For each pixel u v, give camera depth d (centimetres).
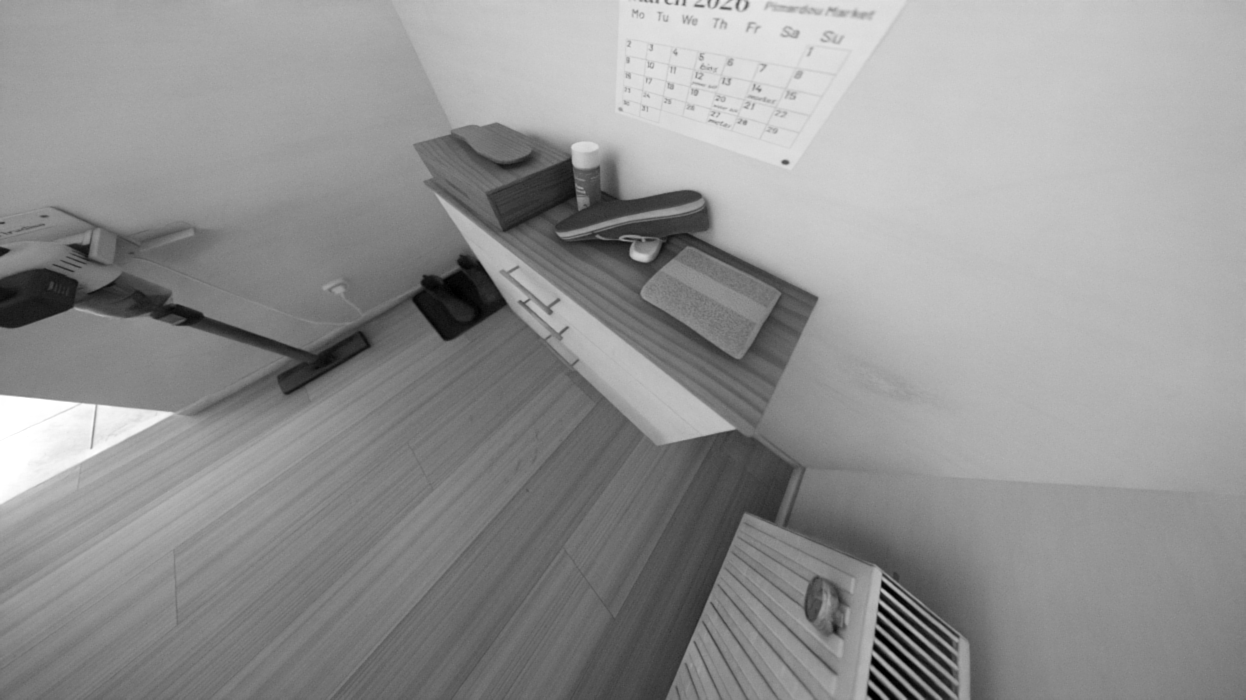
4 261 52.2
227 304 93.0
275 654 67.2
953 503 50.5
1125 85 20.0
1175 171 20.7
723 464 97.0
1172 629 27.6
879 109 29.0
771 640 46.3
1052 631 33.3
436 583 75.9
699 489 91.9
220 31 64.7
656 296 43.3
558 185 61.5
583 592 75.5
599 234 50.8
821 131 33.4
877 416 56.6
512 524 84.6
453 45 74.6
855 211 36.3
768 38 31.1
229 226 83.3
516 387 113.3
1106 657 29.5
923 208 31.6
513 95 70.7
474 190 52.1
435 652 68.1
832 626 39.1
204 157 73.0
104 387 83.2
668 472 94.9
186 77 64.9
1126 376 29.2
